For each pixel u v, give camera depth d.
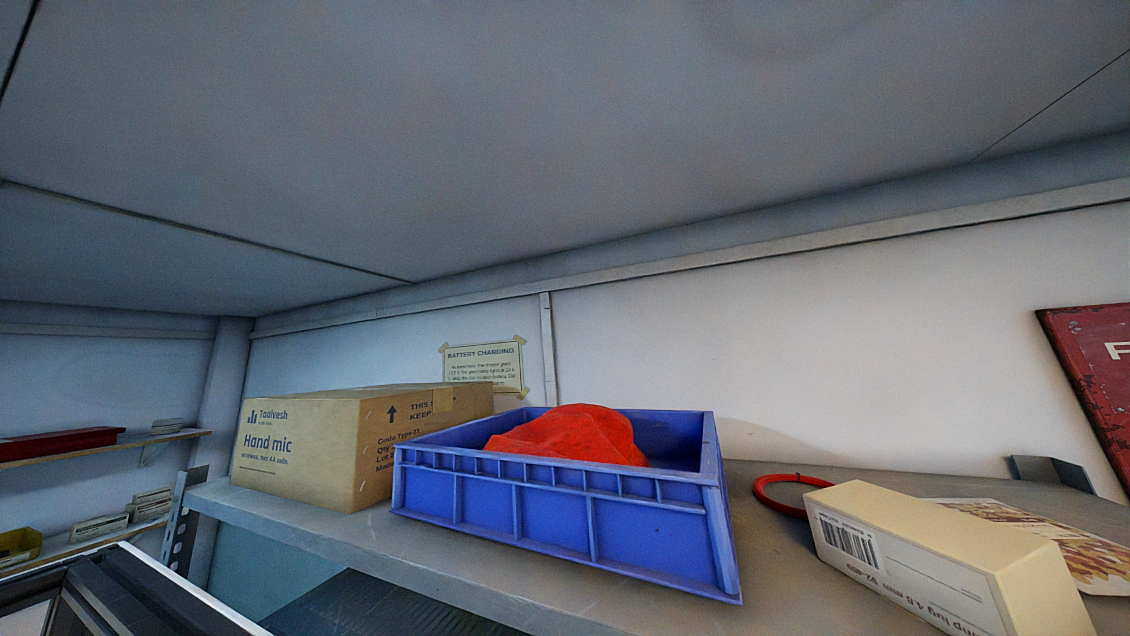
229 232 0.553
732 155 0.413
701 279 0.595
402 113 0.316
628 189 0.483
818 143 0.398
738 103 0.326
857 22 0.251
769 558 0.260
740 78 0.297
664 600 0.221
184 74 0.263
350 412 0.421
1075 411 0.378
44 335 0.937
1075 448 0.373
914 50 0.278
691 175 0.454
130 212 0.467
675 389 0.576
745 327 0.547
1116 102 0.355
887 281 0.478
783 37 0.260
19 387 0.889
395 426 0.455
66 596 0.346
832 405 0.476
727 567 0.209
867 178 0.488
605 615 0.211
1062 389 0.386
